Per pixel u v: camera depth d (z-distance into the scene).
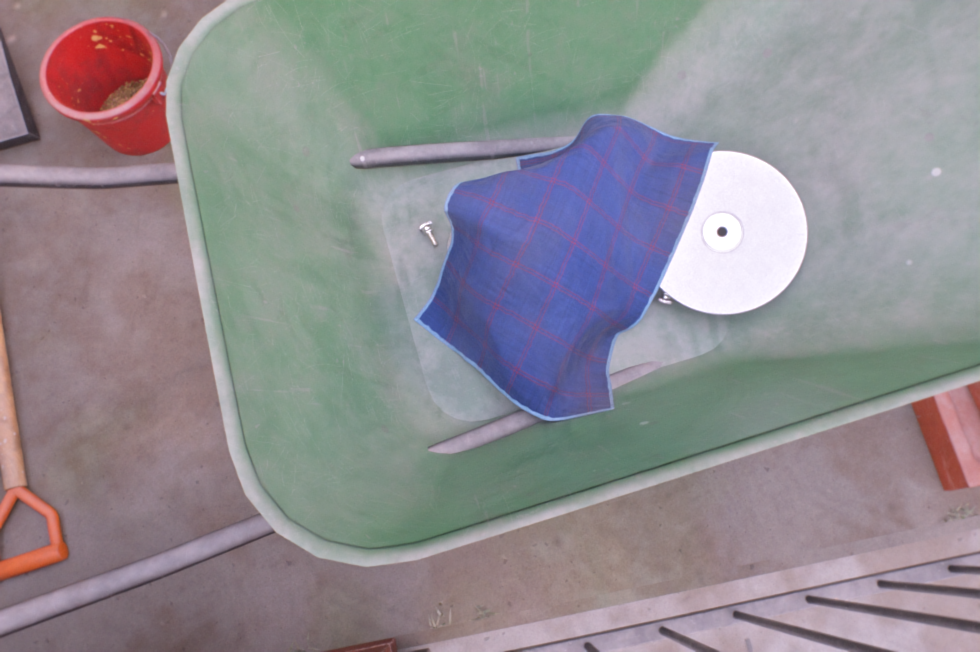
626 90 0.935
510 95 0.894
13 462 1.121
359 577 1.100
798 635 0.766
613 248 0.826
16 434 1.143
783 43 0.854
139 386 1.188
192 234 0.646
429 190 0.925
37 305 1.230
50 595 0.654
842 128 0.809
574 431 0.749
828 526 1.122
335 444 0.687
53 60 1.201
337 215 0.864
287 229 0.763
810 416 0.601
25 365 1.199
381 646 0.987
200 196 0.664
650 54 0.904
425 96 0.862
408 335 0.864
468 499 0.634
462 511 0.608
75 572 1.101
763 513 1.128
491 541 1.116
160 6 1.416
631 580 1.099
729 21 0.876
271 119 0.789
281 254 0.737
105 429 1.167
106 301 1.232
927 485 1.141
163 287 1.240
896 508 1.130
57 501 1.133
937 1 0.751
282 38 0.760
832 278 0.811
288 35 0.760
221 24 0.719
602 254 0.815
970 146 0.728
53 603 0.651
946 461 1.120
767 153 0.864
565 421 0.796
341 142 0.865
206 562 1.106
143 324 1.220
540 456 0.698
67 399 1.182
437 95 0.866
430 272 0.892
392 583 1.098
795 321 0.828
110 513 1.128
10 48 1.386
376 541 0.580
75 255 1.258
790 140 0.846
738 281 0.835
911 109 0.764
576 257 0.793
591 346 0.851
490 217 0.767
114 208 1.285
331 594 1.093
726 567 1.105
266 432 0.619
